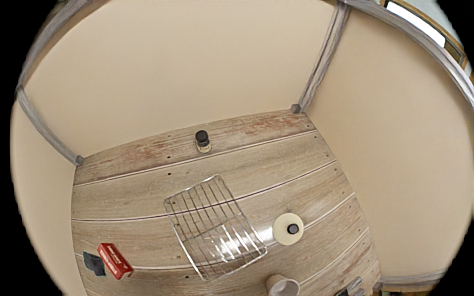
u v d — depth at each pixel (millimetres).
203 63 353
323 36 358
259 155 508
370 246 302
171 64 314
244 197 416
